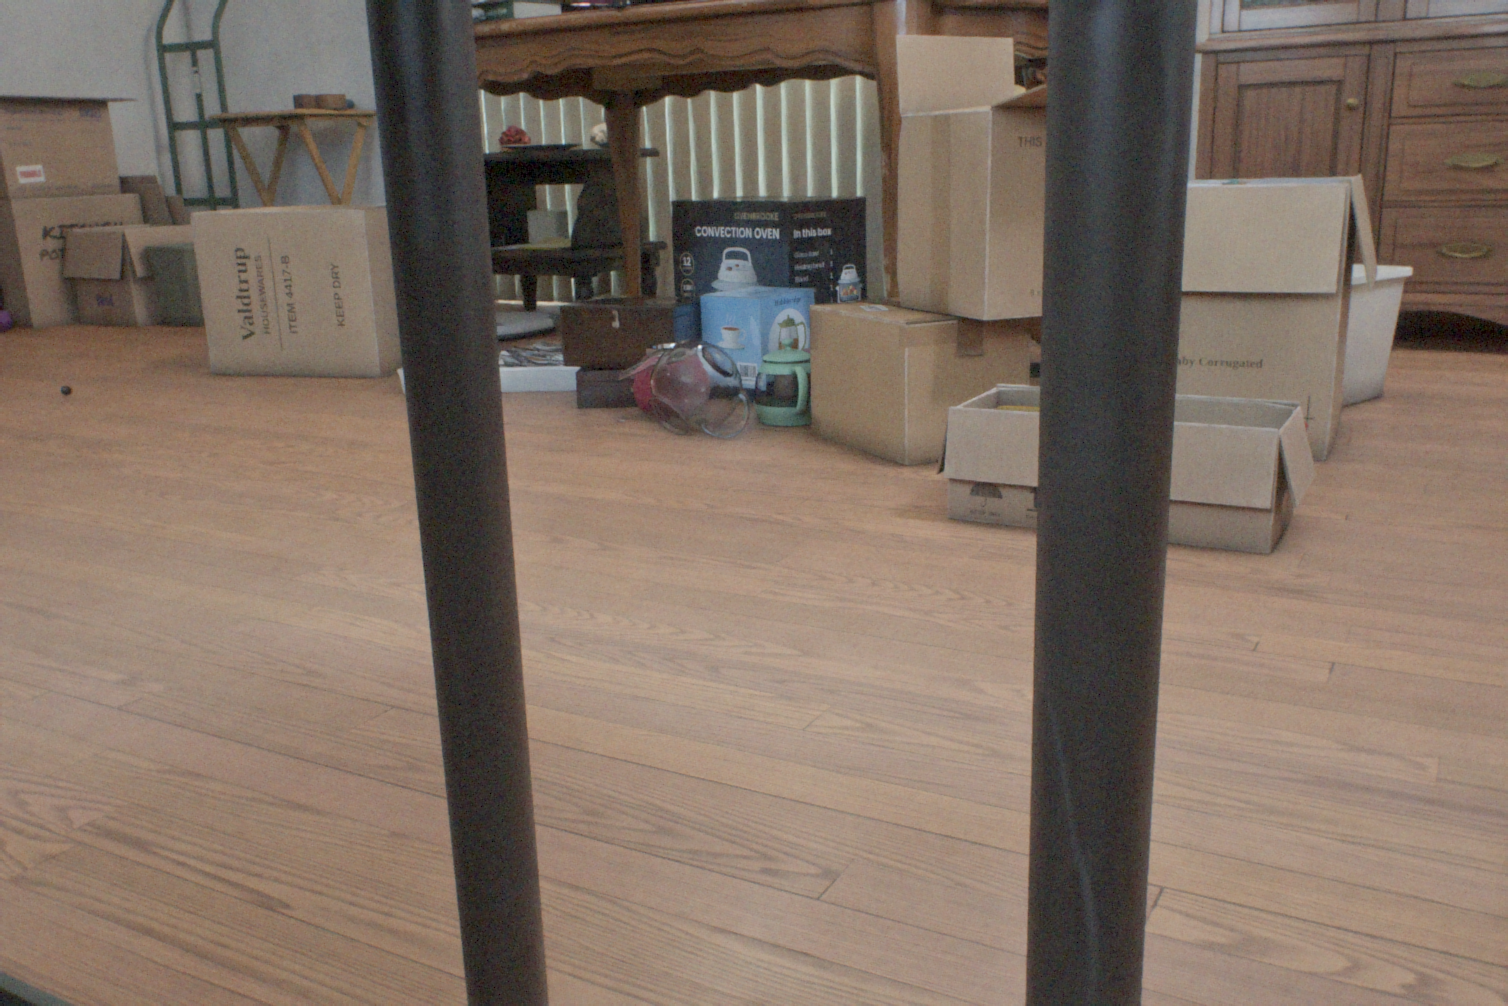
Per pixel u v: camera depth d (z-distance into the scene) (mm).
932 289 2042
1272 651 1246
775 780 1020
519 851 358
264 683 1245
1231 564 1505
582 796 1004
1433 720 1089
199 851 940
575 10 2909
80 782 1053
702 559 1586
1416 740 1054
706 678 1224
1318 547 1558
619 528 1731
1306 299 1923
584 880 887
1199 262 1948
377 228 2989
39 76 4661
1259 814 946
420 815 983
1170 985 757
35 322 4235
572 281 4564
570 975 784
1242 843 907
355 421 2518
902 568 1528
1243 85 2955
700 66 3212
